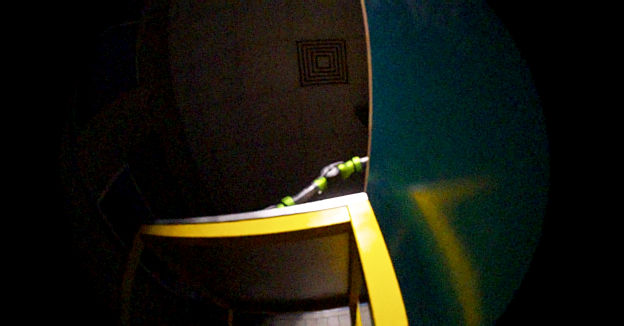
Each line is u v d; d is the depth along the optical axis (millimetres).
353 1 1412
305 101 2102
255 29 1596
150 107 1410
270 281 450
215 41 1609
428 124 166
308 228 275
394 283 170
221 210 2961
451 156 134
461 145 117
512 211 50
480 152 92
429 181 177
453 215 131
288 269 408
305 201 698
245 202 2873
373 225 250
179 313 1200
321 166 2579
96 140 631
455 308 85
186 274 437
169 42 1461
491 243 69
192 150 2342
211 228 301
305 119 2220
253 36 1642
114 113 853
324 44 1740
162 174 1670
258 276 432
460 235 116
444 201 148
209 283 489
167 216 1646
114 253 668
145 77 1257
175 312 1143
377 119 317
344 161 2552
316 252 369
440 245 148
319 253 372
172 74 1730
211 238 288
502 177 66
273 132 2289
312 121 2237
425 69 144
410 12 121
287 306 589
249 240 288
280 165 2543
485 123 80
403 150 236
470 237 100
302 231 278
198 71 1781
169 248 378
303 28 1629
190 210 2111
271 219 301
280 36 1671
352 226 263
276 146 2392
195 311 1394
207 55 1690
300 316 1465
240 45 1685
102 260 448
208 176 2586
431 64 131
